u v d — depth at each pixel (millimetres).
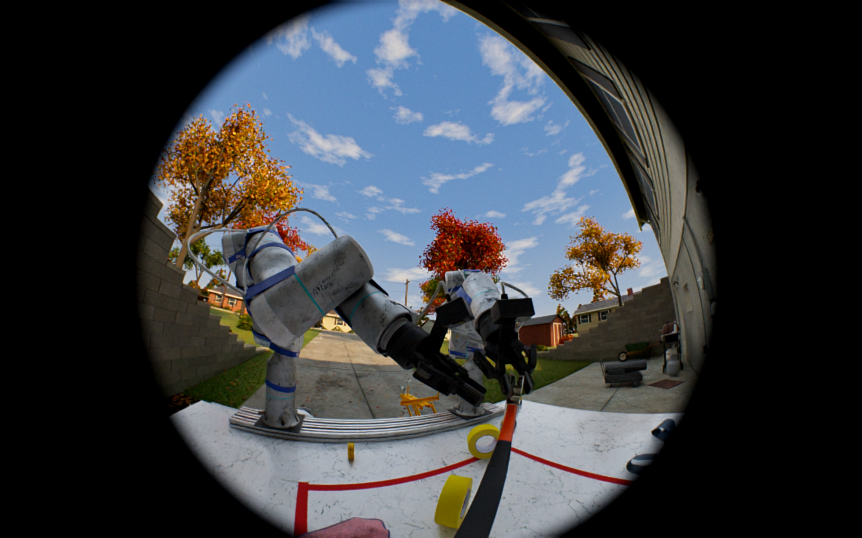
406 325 313
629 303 4566
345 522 178
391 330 311
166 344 840
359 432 605
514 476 356
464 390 242
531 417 791
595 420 554
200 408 345
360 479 351
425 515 235
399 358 288
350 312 330
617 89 854
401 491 323
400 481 367
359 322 318
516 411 234
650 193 2210
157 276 757
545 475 322
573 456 367
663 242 2915
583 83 1669
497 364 315
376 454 505
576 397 2449
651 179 1775
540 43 1272
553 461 379
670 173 920
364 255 308
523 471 371
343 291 294
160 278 806
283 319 226
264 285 235
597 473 238
